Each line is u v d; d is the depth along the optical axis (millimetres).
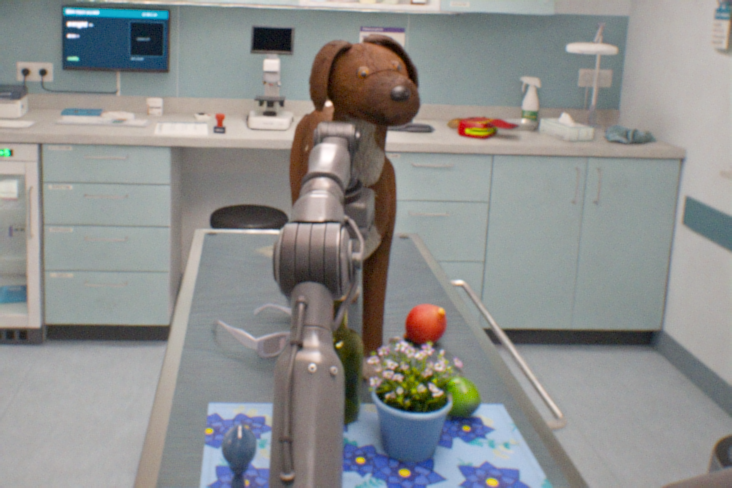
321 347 683
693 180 3137
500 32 3683
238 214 3223
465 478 1027
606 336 3403
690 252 3145
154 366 3070
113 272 3151
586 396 2961
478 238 3216
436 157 3150
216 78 3642
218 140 3067
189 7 3581
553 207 3213
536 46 3703
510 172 3178
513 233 3221
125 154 3075
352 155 1009
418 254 1911
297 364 668
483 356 1380
